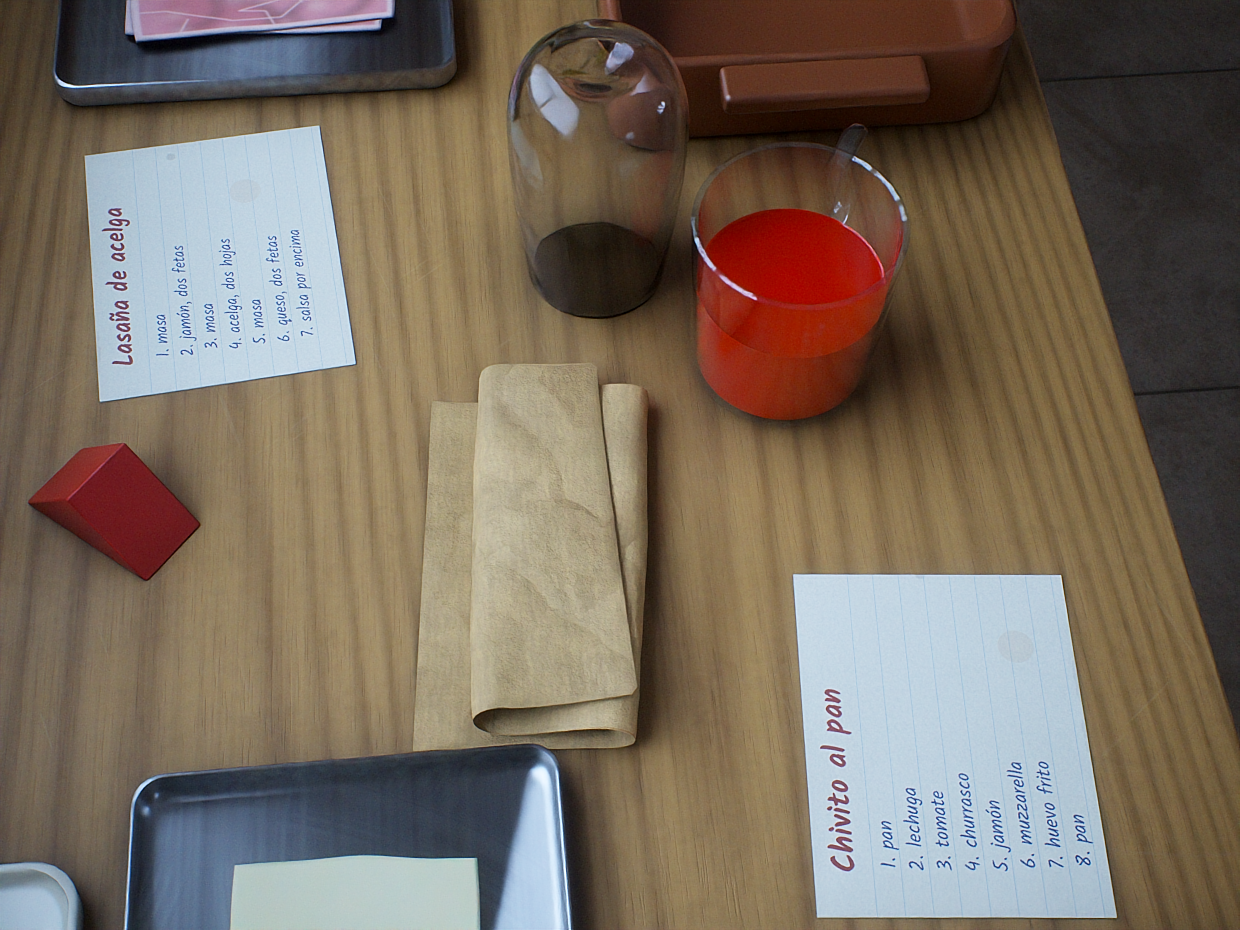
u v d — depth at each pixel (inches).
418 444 31.84
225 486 31.28
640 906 27.40
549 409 31.35
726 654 29.74
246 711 29.00
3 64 36.56
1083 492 31.61
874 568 30.68
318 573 30.39
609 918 27.29
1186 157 81.57
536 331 33.24
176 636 29.70
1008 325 33.56
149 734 28.75
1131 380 74.80
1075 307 33.82
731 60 34.12
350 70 36.60
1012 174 35.58
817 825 28.14
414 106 36.21
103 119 35.83
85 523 29.80
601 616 29.17
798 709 29.23
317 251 34.11
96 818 27.98
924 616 30.18
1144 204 80.01
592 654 28.78
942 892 27.60
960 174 35.56
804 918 27.36
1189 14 86.53
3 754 28.52
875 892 27.58
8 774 28.34
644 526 30.48
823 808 28.29
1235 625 68.70
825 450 31.96
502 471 30.59
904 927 27.32
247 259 33.97
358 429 31.98
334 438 31.87
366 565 30.50
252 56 36.75
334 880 27.26
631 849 27.89
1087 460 31.97
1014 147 35.97
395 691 29.25
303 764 27.85
